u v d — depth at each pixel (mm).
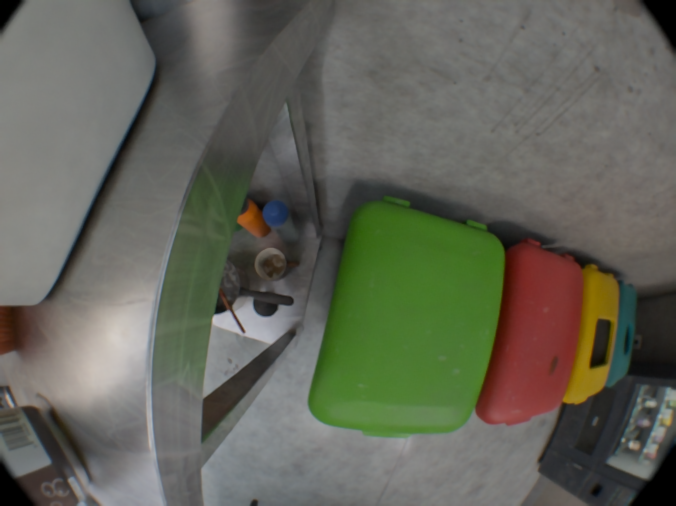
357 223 356
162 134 60
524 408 273
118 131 53
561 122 149
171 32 83
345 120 290
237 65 67
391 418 284
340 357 308
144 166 57
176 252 56
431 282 329
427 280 330
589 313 316
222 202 78
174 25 86
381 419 284
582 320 329
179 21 88
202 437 125
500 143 236
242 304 667
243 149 83
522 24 79
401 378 298
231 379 258
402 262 335
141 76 55
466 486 667
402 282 329
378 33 149
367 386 295
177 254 57
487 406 296
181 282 61
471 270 333
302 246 725
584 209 261
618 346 278
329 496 692
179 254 58
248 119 78
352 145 345
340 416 286
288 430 792
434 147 297
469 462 718
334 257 961
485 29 105
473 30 112
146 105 64
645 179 96
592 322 305
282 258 709
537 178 263
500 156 260
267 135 101
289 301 573
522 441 716
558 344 298
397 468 737
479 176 325
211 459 724
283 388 839
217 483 680
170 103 63
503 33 99
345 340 313
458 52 142
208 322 81
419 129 270
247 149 86
